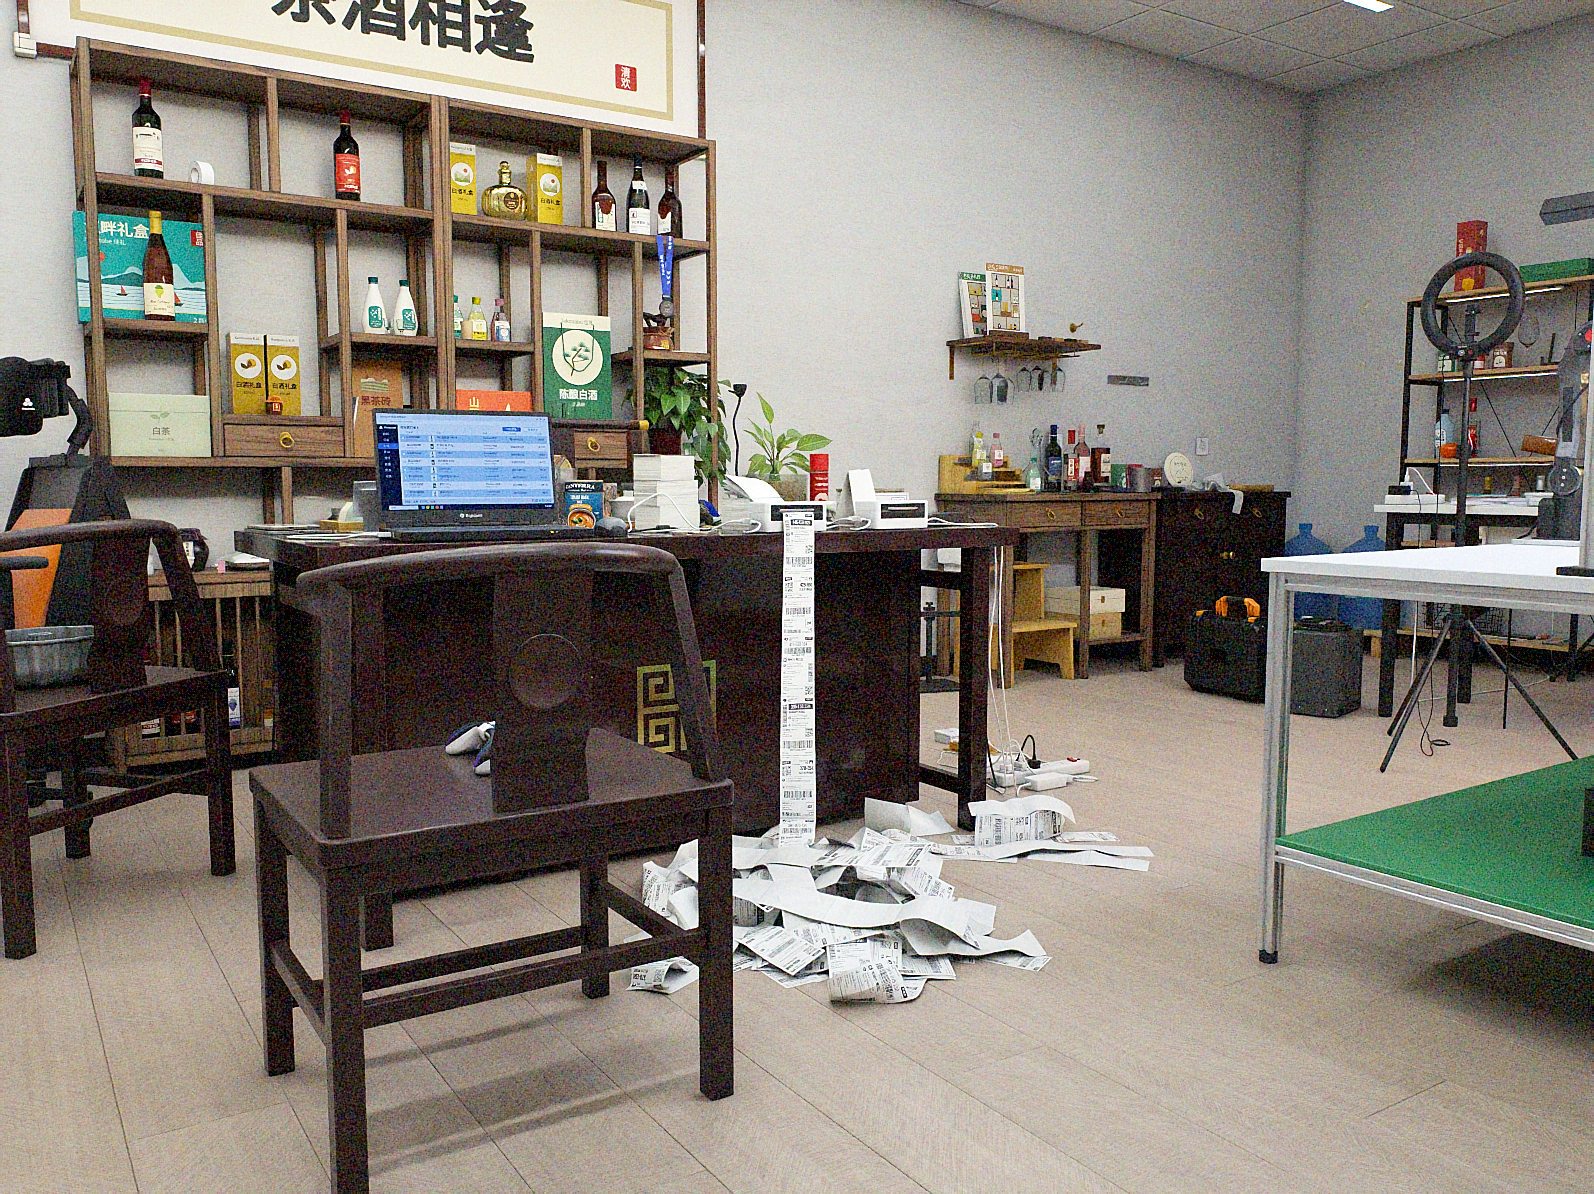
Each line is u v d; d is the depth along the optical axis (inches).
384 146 158.85
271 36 150.21
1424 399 238.71
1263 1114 66.33
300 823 58.86
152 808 128.18
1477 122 227.73
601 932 81.01
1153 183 233.48
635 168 169.98
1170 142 235.04
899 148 201.76
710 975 67.11
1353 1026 76.96
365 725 87.87
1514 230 223.33
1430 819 90.29
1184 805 128.94
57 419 142.05
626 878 105.58
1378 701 188.77
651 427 182.04
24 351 139.83
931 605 212.89
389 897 89.76
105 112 142.18
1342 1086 69.37
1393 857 81.26
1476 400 225.07
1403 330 241.46
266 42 149.97
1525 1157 62.11
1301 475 261.58
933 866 100.21
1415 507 169.62
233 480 152.46
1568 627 219.27
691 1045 74.47
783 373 193.38
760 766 116.01
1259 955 87.50
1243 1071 71.14
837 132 195.17
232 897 100.89
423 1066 71.85
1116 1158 62.06
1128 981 83.87
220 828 105.72
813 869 98.35
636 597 107.79
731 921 67.47
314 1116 66.22
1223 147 243.01
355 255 158.01
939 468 210.69
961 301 209.83
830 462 199.41
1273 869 86.05
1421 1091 68.85
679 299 181.16
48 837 117.84
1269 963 86.90
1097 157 225.30
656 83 177.46
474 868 59.77
